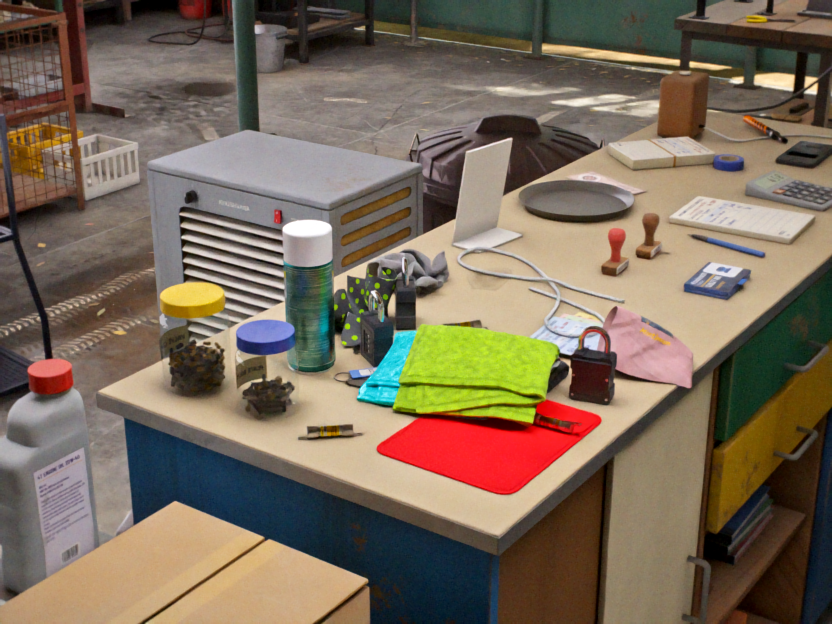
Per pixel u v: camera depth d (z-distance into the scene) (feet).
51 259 15.286
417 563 4.774
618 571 5.598
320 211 9.027
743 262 6.780
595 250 6.946
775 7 15.748
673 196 7.786
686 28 15.080
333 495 4.913
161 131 20.434
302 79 23.665
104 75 23.973
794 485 7.991
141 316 13.740
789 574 8.206
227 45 26.411
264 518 5.179
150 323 13.571
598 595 5.578
